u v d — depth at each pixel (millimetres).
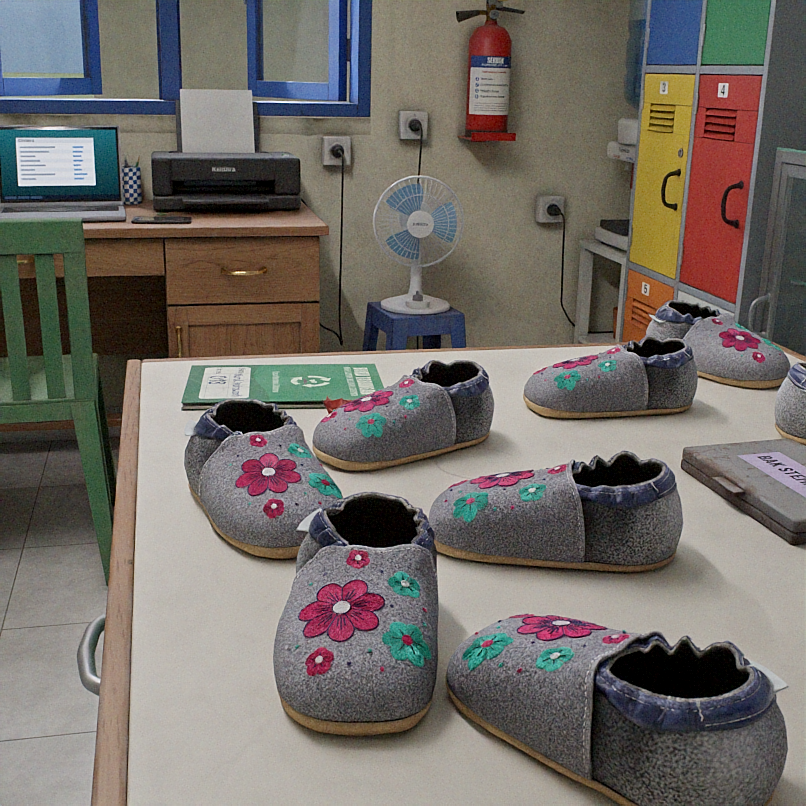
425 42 3168
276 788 350
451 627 456
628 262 3021
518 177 3364
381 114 3204
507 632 394
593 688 346
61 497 2841
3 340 3115
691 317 868
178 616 459
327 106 3159
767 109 2309
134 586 485
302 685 378
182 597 476
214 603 471
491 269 3439
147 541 531
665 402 744
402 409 641
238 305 2716
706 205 2572
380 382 795
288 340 2783
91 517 2720
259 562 512
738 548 540
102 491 2316
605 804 346
